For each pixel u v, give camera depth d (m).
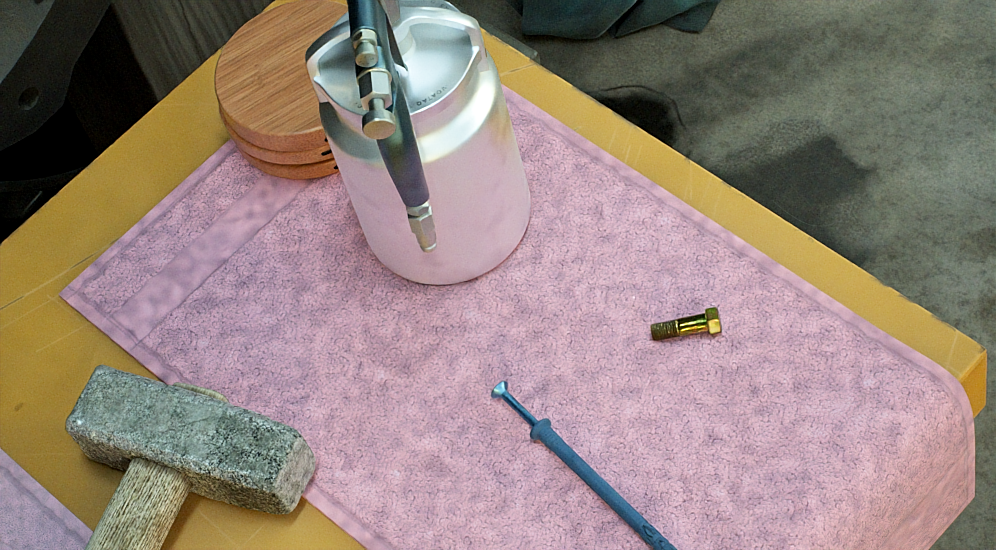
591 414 1.174
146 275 1.274
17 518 1.200
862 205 2.173
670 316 1.199
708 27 2.328
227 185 1.300
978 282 2.102
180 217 1.293
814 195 2.189
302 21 1.287
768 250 1.217
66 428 1.182
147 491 1.158
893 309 1.183
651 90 2.295
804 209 2.182
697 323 1.181
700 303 1.201
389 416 1.194
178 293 1.263
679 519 1.131
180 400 1.171
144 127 1.341
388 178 1.145
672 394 1.172
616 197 1.249
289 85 1.262
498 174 1.179
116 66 1.610
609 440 1.163
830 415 1.148
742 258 1.212
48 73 1.410
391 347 1.218
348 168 1.159
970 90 2.227
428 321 1.224
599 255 1.229
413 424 1.189
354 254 1.257
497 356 1.204
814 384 1.161
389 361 1.214
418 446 1.181
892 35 2.282
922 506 1.177
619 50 2.331
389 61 1.025
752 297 1.197
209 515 1.183
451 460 1.173
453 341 1.214
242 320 1.245
